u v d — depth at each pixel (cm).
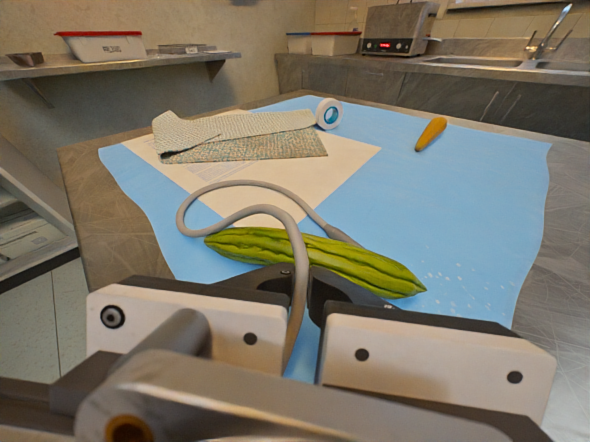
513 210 22.5
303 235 15.5
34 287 112.2
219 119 44.8
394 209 22.9
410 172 28.8
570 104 92.5
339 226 21.0
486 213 22.2
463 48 143.6
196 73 156.8
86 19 109.1
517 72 96.1
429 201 23.9
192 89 160.2
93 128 131.6
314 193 25.3
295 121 44.0
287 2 179.1
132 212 23.2
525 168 29.1
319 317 8.8
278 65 199.1
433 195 24.7
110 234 20.7
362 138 38.1
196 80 159.1
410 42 134.8
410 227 20.8
